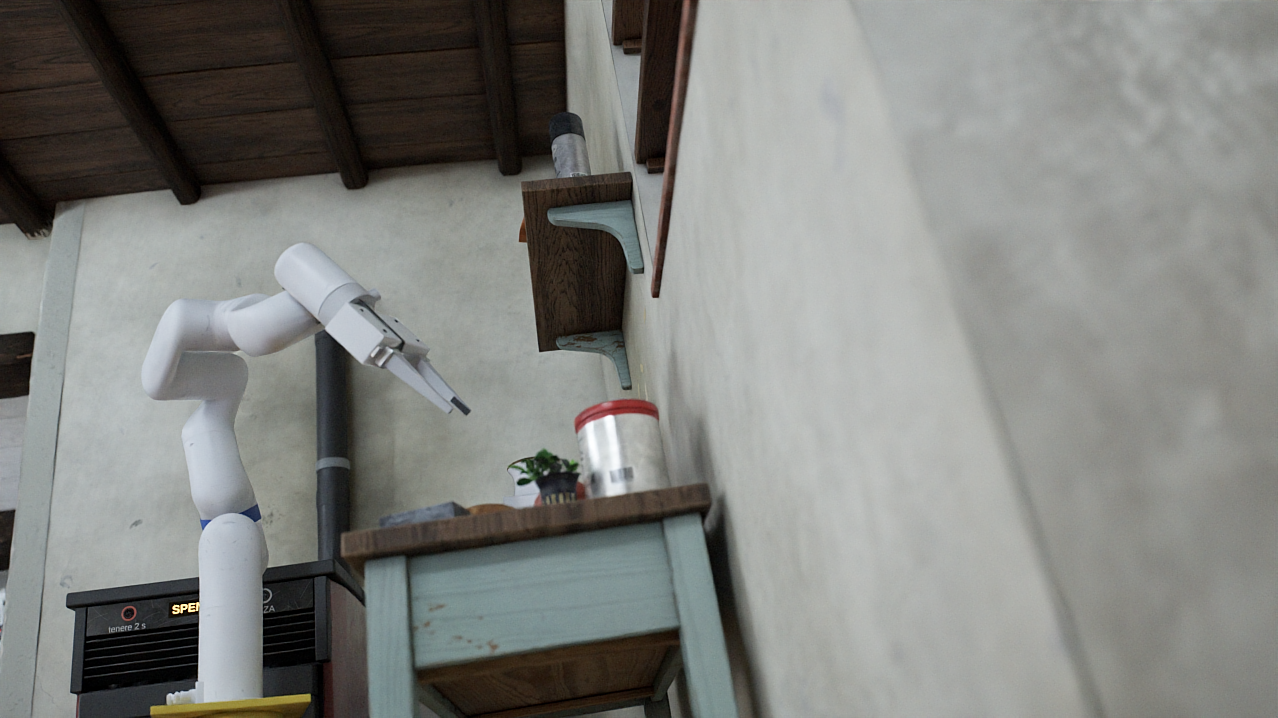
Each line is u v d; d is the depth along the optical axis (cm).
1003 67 51.9
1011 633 42.9
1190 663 37.9
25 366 273.1
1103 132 50.3
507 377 272.3
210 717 134.9
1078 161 49.3
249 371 268.4
